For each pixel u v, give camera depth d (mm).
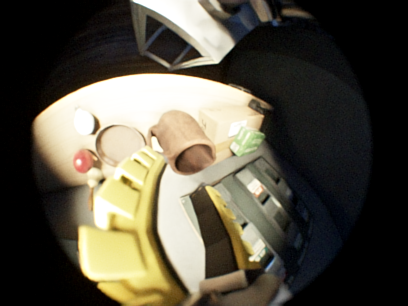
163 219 229
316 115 342
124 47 316
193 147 275
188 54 697
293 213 255
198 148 261
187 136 164
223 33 160
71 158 104
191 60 327
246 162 524
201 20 106
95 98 106
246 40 552
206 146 224
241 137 304
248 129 289
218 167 454
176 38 500
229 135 302
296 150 573
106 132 172
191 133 171
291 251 108
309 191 388
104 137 174
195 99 279
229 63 908
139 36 167
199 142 163
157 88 196
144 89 178
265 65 568
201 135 174
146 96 194
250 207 292
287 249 124
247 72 776
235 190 347
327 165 295
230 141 331
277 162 597
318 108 307
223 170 445
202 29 134
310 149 446
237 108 373
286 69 417
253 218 256
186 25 111
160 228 203
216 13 81
